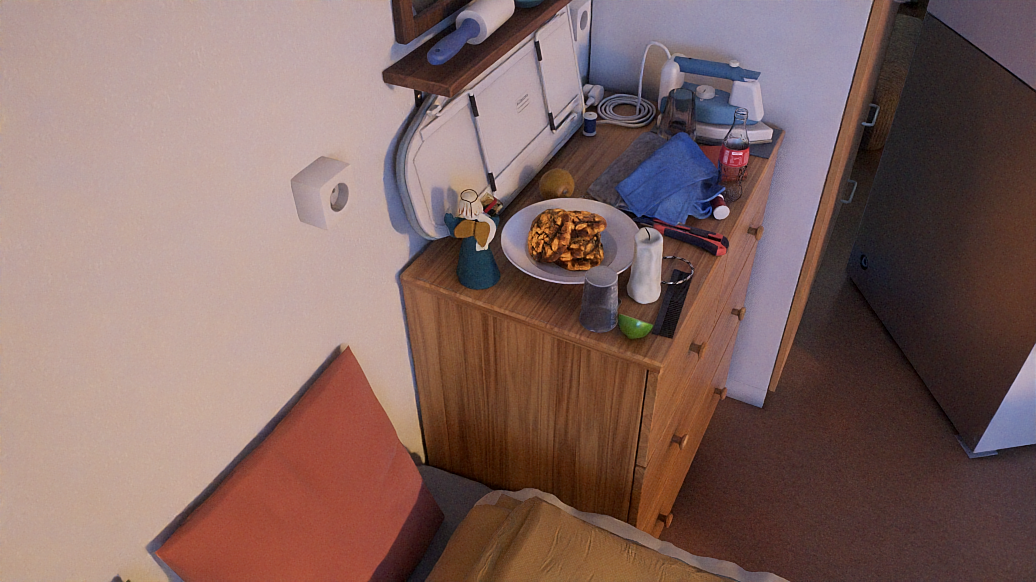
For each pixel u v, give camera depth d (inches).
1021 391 72.79
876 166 121.54
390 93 44.99
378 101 44.19
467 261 49.07
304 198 39.72
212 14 31.97
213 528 38.71
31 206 27.31
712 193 55.18
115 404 33.45
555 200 54.00
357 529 45.13
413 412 60.01
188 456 38.63
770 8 59.86
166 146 31.92
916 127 82.66
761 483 77.90
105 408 33.01
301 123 38.95
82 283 30.19
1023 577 69.19
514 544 45.58
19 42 25.17
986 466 78.53
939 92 78.14
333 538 43.56
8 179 26.25
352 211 45.11
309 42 37.69
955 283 78.90
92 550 34.59
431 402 58.70
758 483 77.91
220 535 38.80
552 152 60.75
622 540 46.50
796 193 68.14
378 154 45.75
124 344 32.96
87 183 29.10
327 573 43.33
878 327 94.32
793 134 65.07
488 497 51.35
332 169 40.02
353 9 39.86
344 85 41.07
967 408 78.86
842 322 95.14
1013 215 69.57
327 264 44.46
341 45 39.88
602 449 52.19
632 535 48.81
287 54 36.60
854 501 75.97
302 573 42.00
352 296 47.73
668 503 69.36
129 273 32.12
